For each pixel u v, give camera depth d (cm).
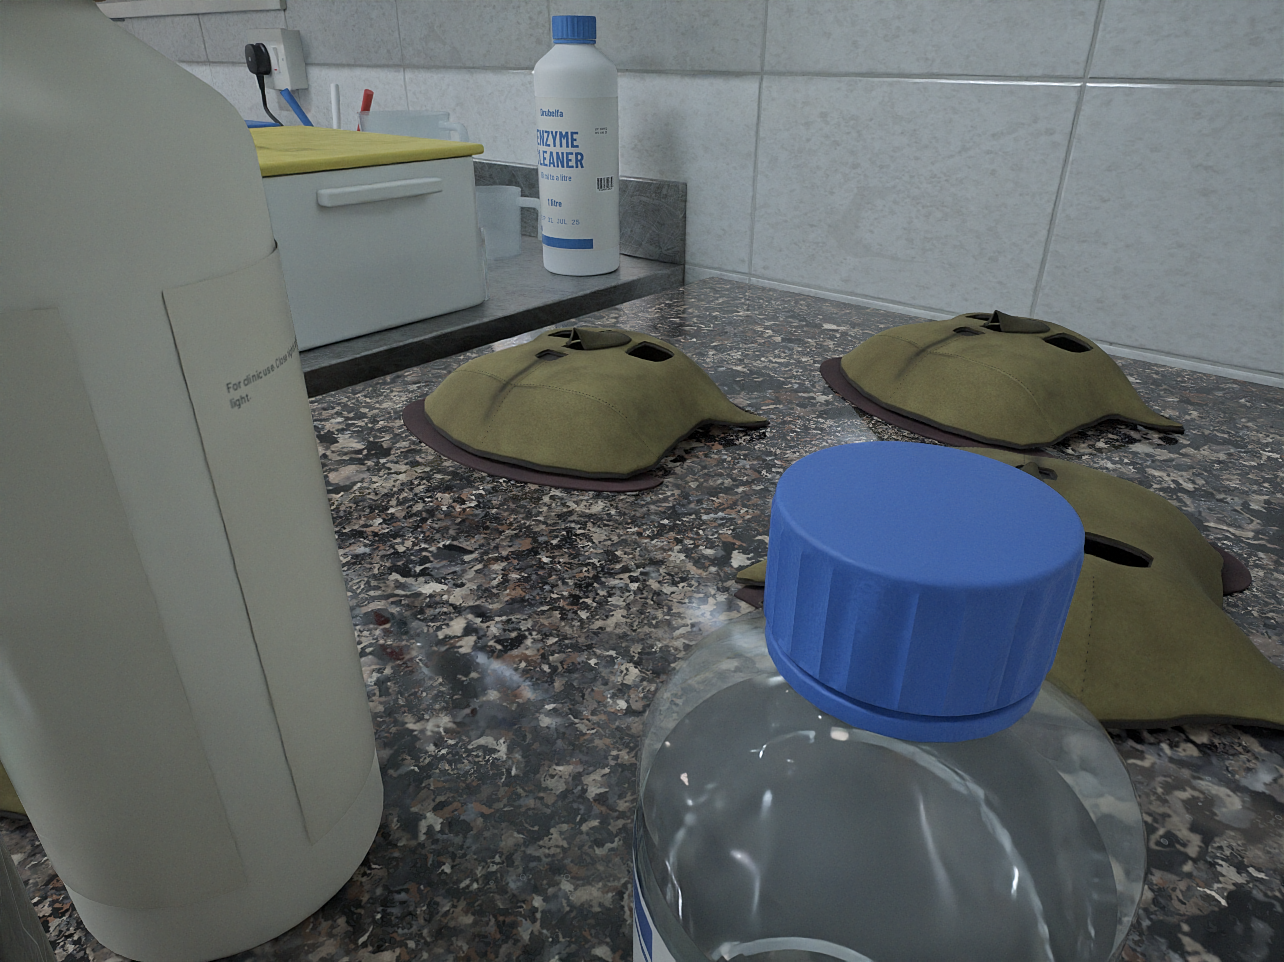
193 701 18.4
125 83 14.6
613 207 88.8
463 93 110.0
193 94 15.9
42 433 14.9
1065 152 67.0
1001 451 40.9
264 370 17.7
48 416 14.8
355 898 23.8
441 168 71.5
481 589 37.6
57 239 13.9
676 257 95.2
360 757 23.7
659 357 61.3
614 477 46.4
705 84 86.0
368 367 68.0
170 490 16.5
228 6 137.7
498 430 48.5
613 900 23.8
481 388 50.4
